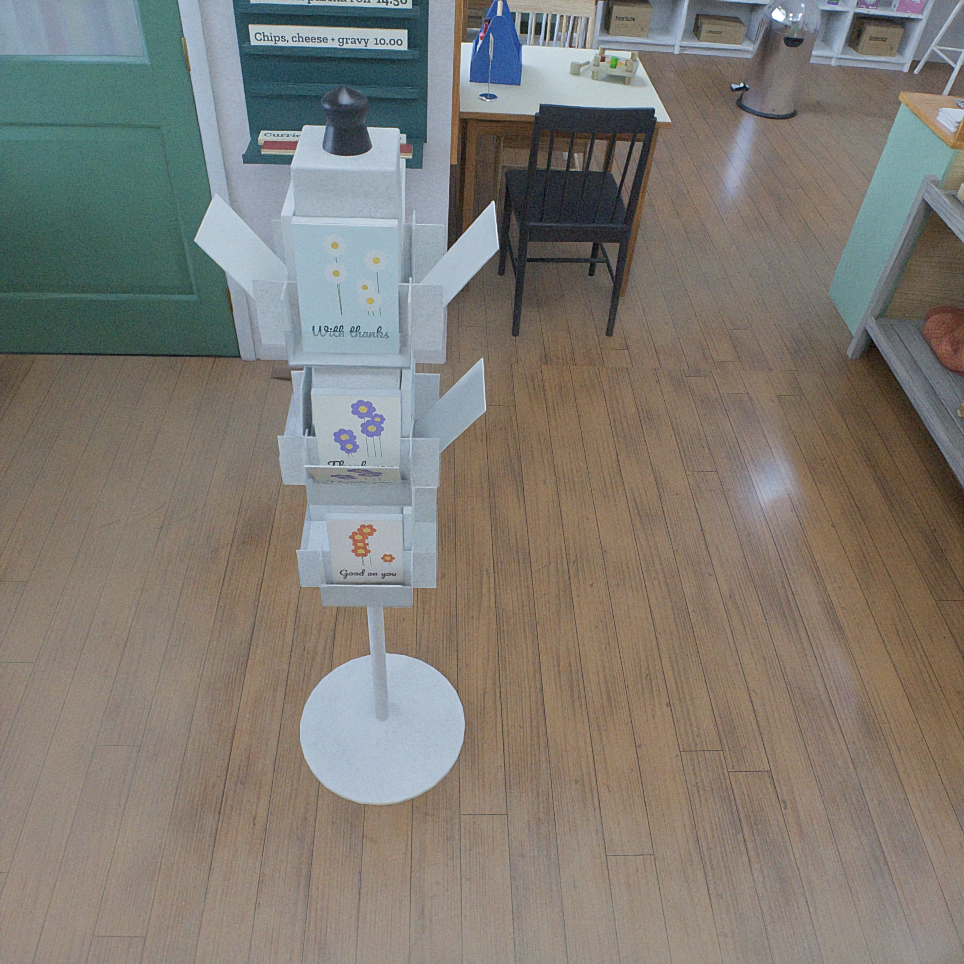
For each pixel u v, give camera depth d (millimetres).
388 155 941
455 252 1101
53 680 2000
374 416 1160
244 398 2787
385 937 1640
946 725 2050
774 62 4681
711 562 2392
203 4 2100
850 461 2738
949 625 2275
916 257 2896
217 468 2547
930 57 5971
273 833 1775
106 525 2360
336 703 1981
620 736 1987
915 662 2182
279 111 2299
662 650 2169
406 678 2042
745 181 4228
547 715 2017
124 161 2406
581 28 3812
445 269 1103
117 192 2475
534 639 2171
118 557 2281
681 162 4343
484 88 2929
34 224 2538
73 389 2773
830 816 1868
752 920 1699
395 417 1162
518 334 3124
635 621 2230
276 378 2871
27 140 2343
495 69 2930
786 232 3858
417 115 2323
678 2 5539
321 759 1885
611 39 5568
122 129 2343
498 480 2579
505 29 2830
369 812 1821
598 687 2080
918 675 2153
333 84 2229
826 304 3427
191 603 2188
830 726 2034
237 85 2256
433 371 2947
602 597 2281
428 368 2958
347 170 915
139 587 2214
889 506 2597
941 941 1680
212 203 1035
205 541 2340
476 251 1041
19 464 2511
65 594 2182
